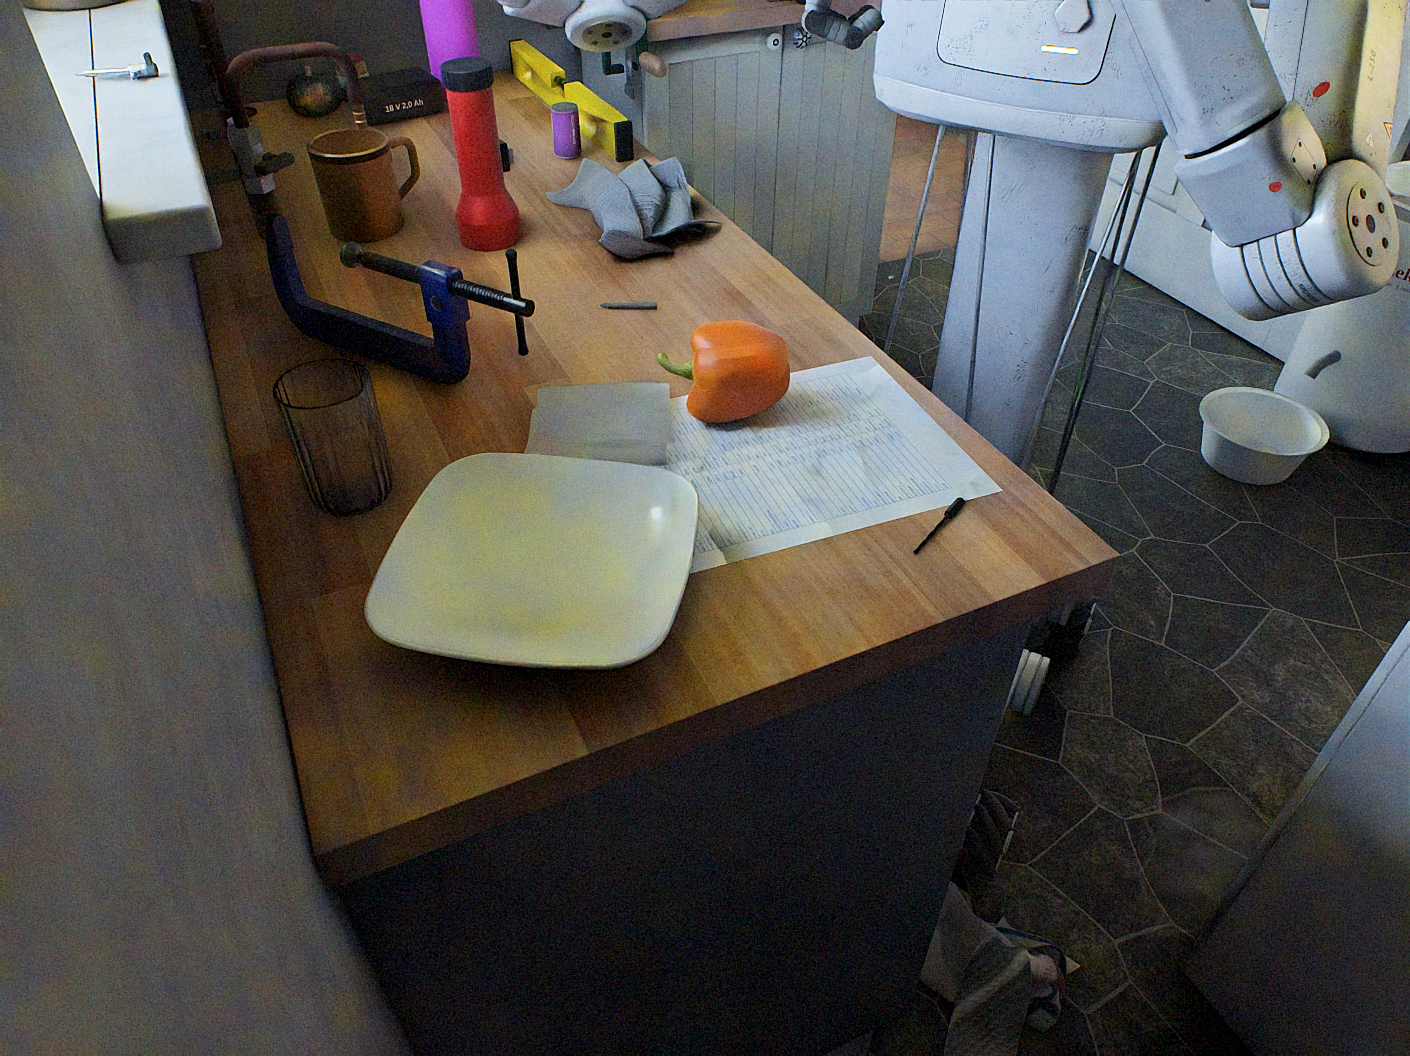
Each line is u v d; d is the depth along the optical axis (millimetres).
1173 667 1796
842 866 898
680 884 788
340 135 1080
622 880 746
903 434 824
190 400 643
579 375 891
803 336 943
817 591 686
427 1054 777
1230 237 727
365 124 914
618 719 603
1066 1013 1338
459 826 573
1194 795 1594
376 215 1072
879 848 909
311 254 1069
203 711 365
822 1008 1095
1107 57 922
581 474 734
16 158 338
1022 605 698
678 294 1004
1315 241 688
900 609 673
